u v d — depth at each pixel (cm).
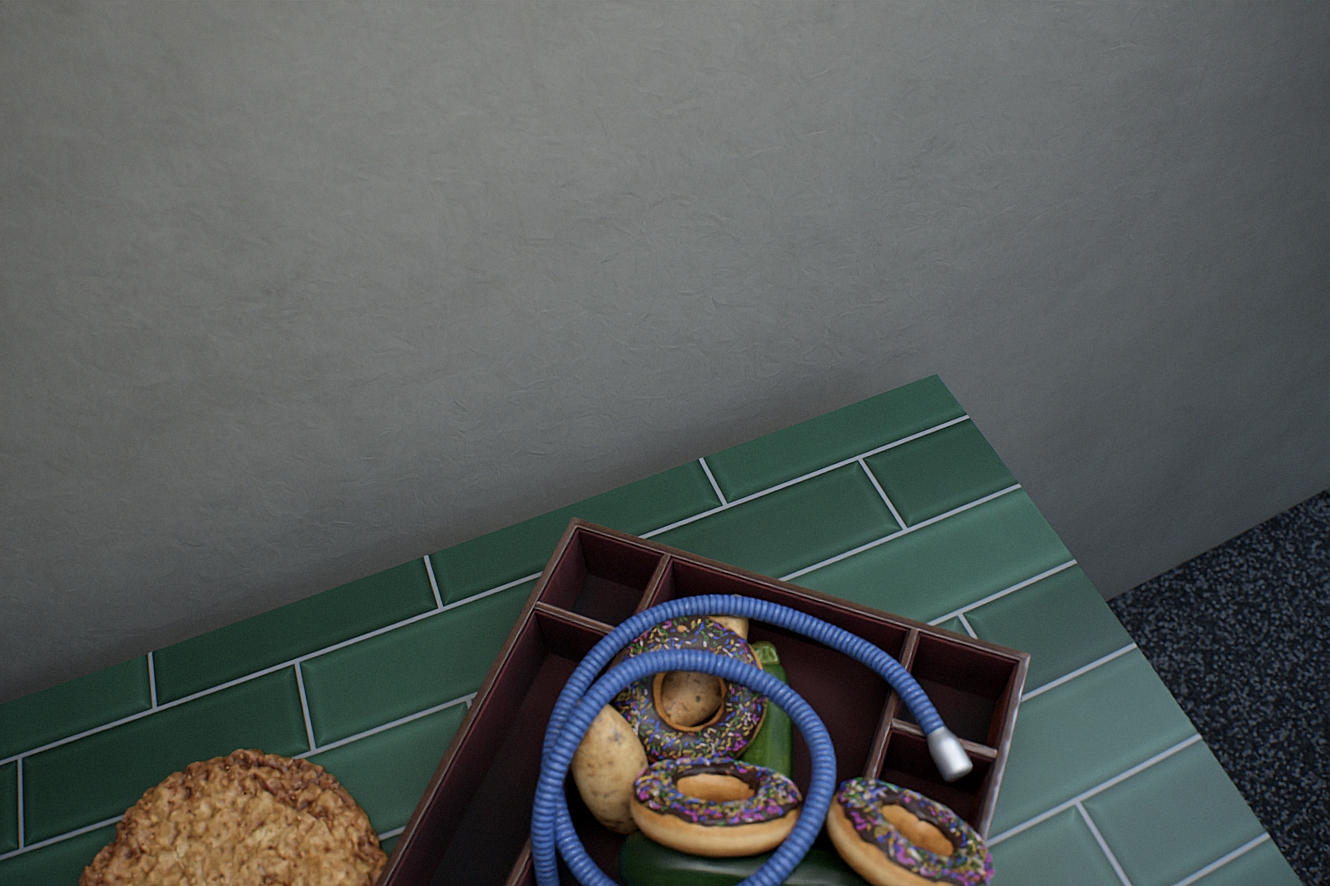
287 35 56.8
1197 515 164.5
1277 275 119.1
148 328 66.8
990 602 78.9
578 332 82.6
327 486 84.0
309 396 76.6
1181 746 69.8
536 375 84.2
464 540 95.7
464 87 63.6
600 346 84.6
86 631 84.9
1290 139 100.2
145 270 63.7
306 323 71.8
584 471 95.2
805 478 88.0
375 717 77.3
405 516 90.3
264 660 81.2
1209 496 160.8
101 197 59.0
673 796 59.3
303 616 83.6
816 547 83.6
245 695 79.3
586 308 81.1
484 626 81.7
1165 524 161.2
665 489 88.6
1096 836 66.6
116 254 62.1
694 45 67.7
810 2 68.4
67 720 78.9
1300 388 145.9
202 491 79.0
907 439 89.6
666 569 76.4
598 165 71.8
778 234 83.1
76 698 80.2
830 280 89.3
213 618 90.1
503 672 72.3
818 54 71.8
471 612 82.6
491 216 71.5
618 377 88.0
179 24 53.7
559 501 96.9
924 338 100.4
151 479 76.1
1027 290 101.3
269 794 71.2
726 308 87.0
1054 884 64.9
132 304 65.0
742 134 74.5
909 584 80.6
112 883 67.6
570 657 78.5
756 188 78.8
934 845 59.9
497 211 71.4
